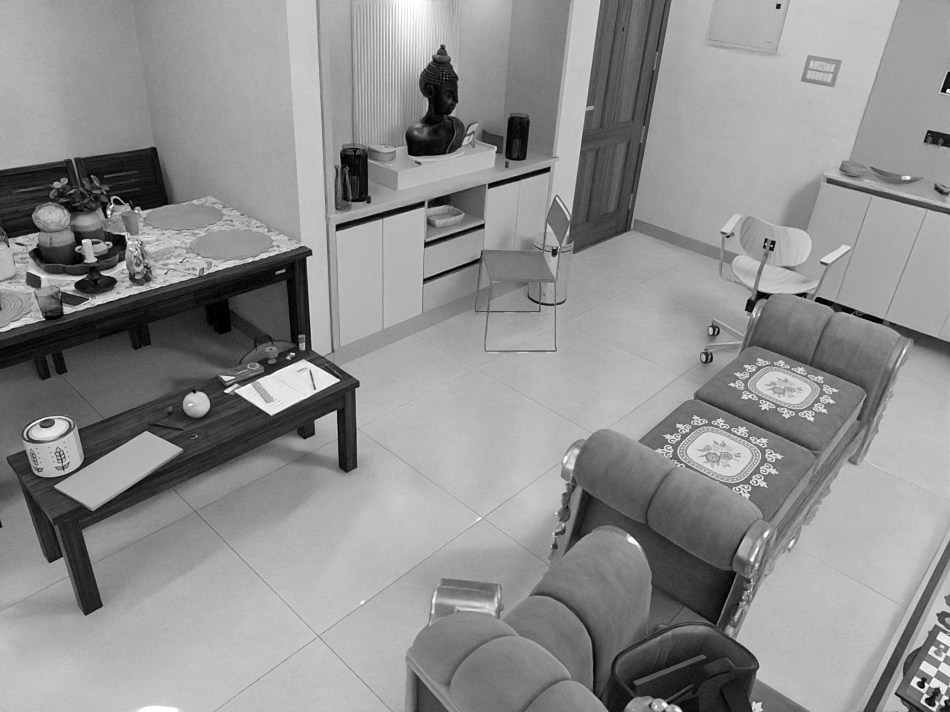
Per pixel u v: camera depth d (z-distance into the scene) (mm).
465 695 1131
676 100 5283
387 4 3655
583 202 5264
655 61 5209
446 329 4246
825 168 4741
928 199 4063
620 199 5628
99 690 2182
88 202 2941
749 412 2853
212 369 3713
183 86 3610
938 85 4163
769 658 2443
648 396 3778
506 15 4324
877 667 2438
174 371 3674
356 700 2209
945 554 2921
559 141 4513
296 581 2583
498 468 3194
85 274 2881
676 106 5298
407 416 3480
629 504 2199
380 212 3617
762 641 2500
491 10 4218
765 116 4891
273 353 2937
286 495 2956
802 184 4872
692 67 5122
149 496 2406
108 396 3453
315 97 3101
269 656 2318
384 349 4002
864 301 4481
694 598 2353
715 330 4365
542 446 3352
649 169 5617
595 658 1744
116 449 2432
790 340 3275
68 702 2143
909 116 4309
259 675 2259
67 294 2712
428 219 4072
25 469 2336
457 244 4140
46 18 3444
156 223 3367
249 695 2200
